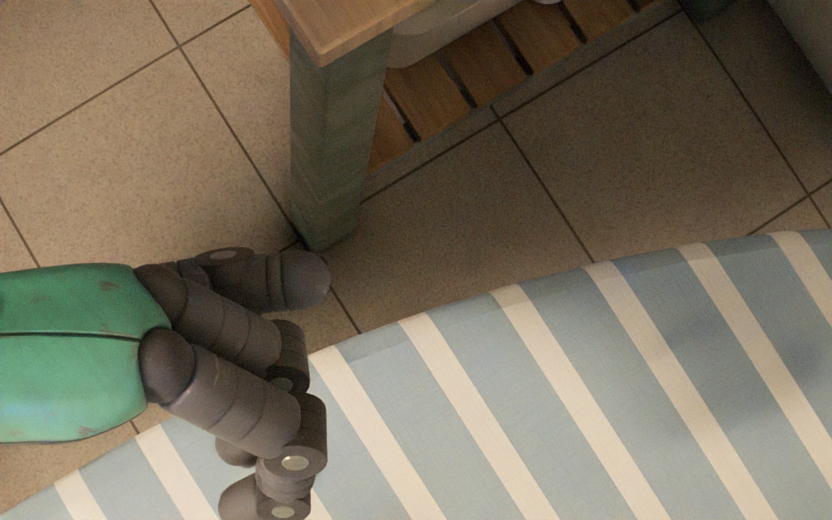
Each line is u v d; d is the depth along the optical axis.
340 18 0.847
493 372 0.739
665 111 1.689
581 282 0.750
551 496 0.730
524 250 1.651
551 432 0.735
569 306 0.747
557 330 0.744
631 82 1.692
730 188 1.678
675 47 1.703
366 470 0.726
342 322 1.625
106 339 0.485
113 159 1.640
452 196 1.656
